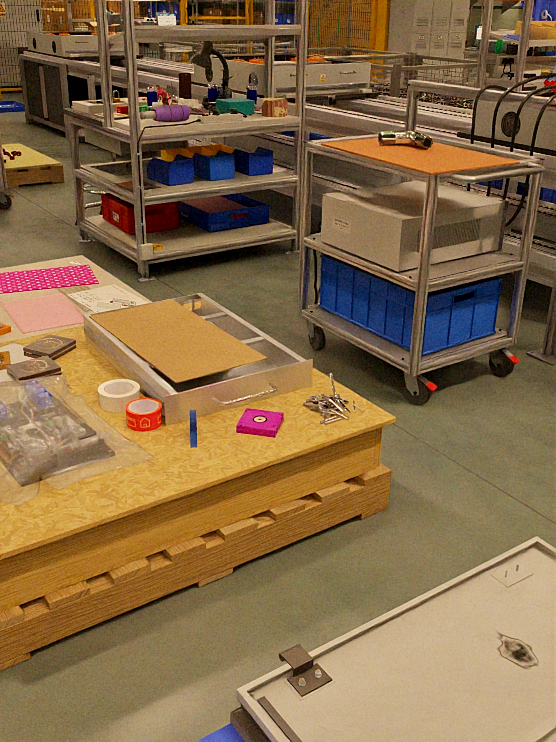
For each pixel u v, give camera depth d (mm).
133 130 3748
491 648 1530
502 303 3880
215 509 1969
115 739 1586
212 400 2174
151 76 6251
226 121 4020
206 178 4233
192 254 4177
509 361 3079
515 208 4398
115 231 4400
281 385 2288
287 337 3450
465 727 1363
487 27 4872
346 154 2833
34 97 8465
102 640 1826
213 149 4882
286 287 4035
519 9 10771
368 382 3064
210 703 1670
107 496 1823
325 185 4747
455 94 3390
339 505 2187
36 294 3142
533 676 1468
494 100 3229
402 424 2769
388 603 1954
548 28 4886
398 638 1549
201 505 1938
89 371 2416
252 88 4465
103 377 2381
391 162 2640
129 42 3587
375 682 1449
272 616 1906
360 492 2218
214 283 4070
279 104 4190
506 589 1683
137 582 1871
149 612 1911
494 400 2946
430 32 9495
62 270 3402
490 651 1523
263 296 3909
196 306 2930
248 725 1401
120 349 2359
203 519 1958
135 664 1763
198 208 4451
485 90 3257
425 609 1624
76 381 2353
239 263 4377
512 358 3074
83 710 1648
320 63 5634
